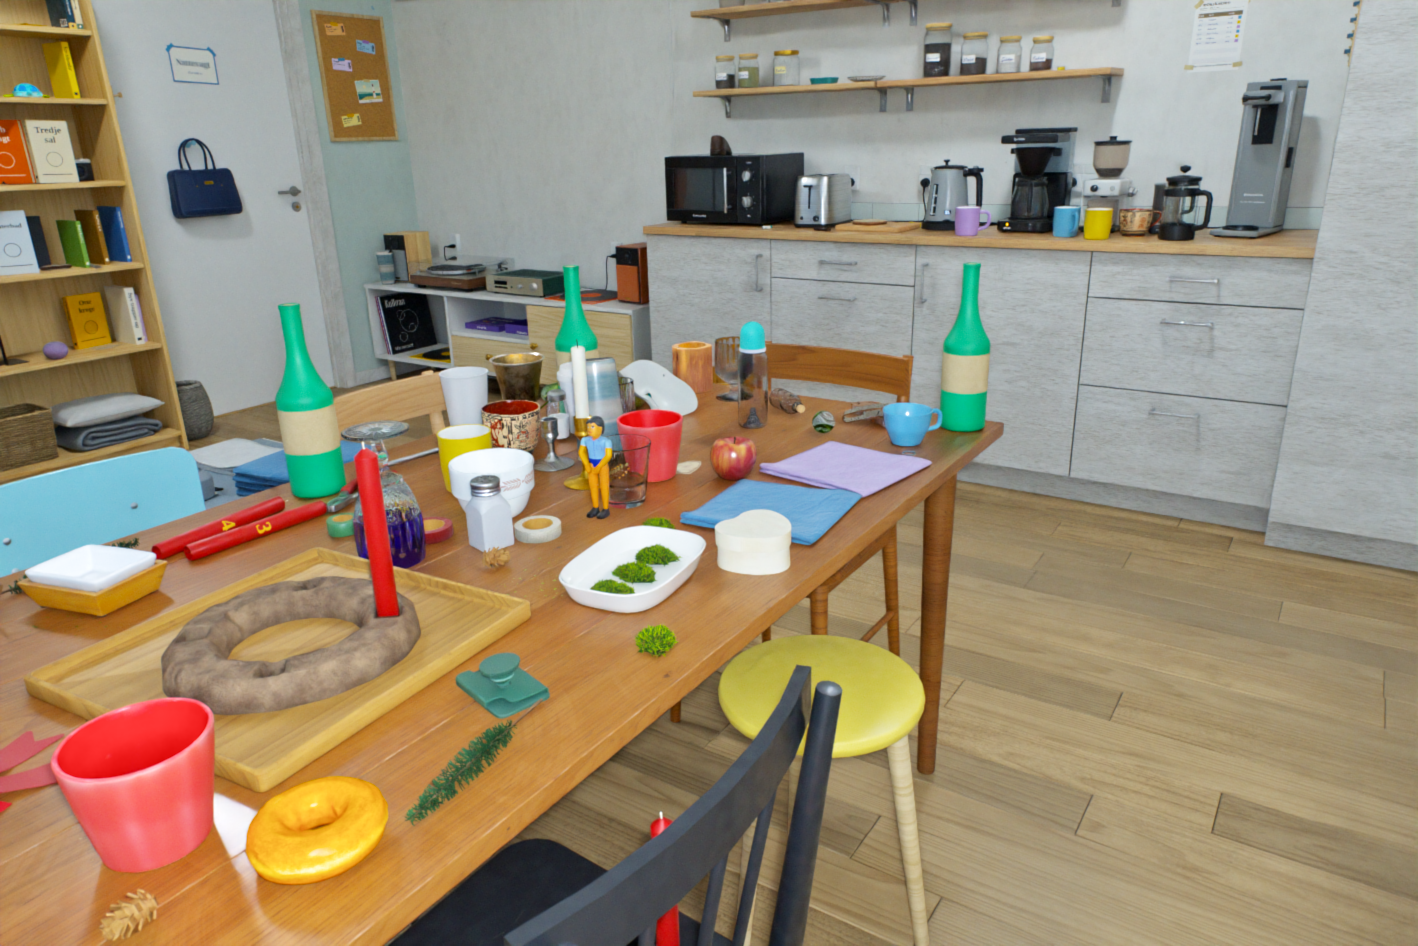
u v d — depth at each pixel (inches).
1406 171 101.40
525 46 187.53
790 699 33.09
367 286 206.73
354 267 205.64
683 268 158.60
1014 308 131.09
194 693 37.62
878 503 57.16
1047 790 77.67
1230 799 76.35
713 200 156.11
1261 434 119.22
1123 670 94.21
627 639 42.59
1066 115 138.84
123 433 162.38
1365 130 102.26
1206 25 127.02
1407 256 103.28
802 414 75.33
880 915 65.88
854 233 140.21
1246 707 88.02
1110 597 108.55
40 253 153.55
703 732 86.09
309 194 196.72
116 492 63.67
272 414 189.85
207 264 183.09
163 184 174.54
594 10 176.80
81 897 29.12
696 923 42.33
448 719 37.20
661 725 87.26
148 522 65.36
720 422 73.84
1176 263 118.99
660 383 76.74
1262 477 120.50
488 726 36.63
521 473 55.01
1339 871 69.11
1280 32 123.13
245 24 182.32
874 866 70.17
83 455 156.14
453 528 55.19
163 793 29.07
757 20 160.21
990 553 120.30
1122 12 131.69
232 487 129.22
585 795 78.39
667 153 176.77
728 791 28.60
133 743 31.83
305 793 31.04
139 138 170.19
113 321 164.40
